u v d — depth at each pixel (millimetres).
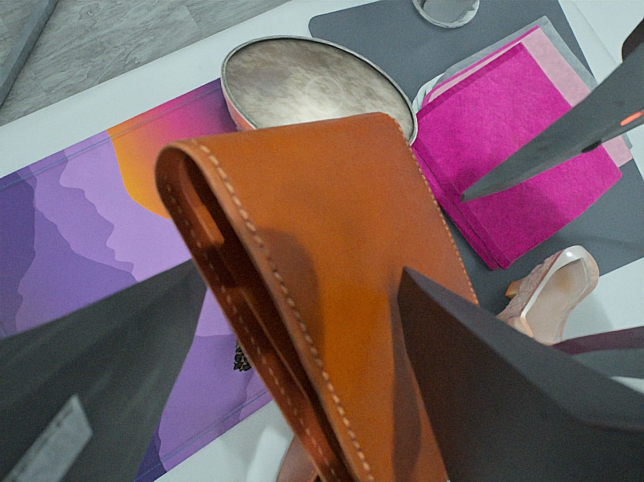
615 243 372
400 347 98
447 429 72
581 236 368
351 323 85
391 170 124
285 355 87
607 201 378
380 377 88
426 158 348
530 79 355
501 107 346
